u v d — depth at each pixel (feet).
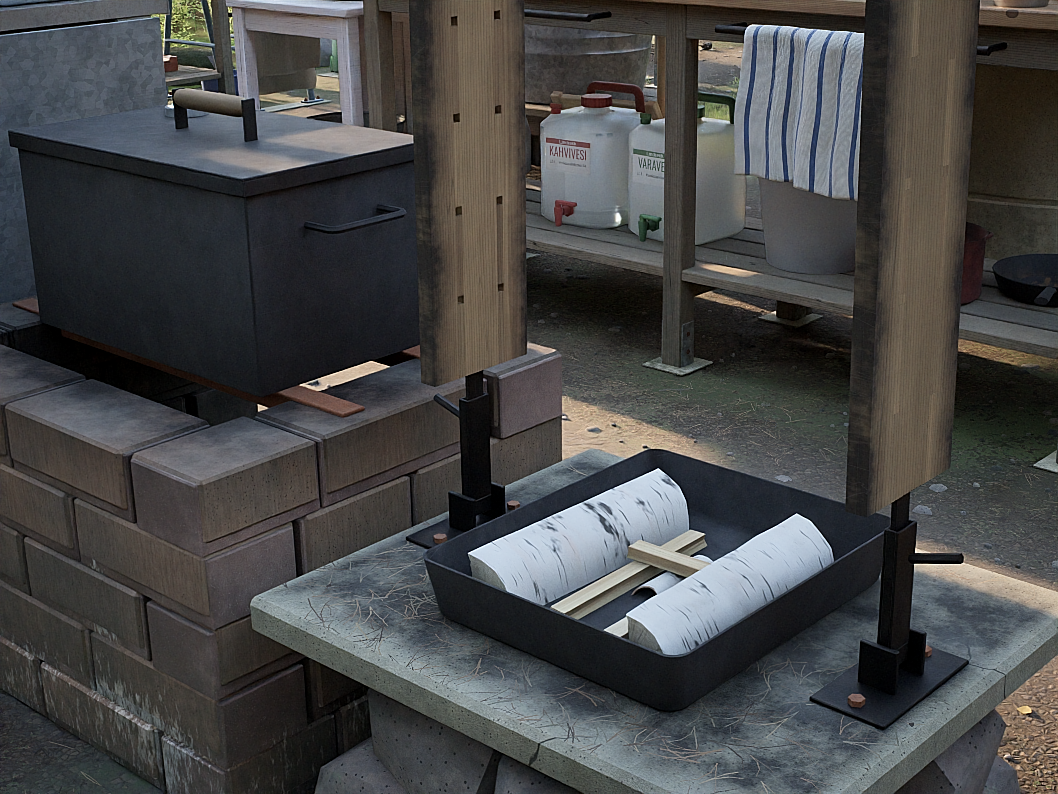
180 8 32.672
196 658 5.904
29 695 6.958
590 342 11.827
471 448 5.968
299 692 6.189
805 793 4.422
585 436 10.016
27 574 6.705
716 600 5.167
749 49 9.732
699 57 25.996
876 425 4.505
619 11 10.732
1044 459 9.473
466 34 5.416
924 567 5.740
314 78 14.629
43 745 6.746
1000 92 11.264
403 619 5.435
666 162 10.779
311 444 5.951
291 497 5.932
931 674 4.990
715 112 20.835
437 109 5.396
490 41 5.510
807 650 5.181
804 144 9.621
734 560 5.362
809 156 9.630
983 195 11.568
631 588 5.591
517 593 5.406
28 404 6.392
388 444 6.260
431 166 5.438
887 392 4.513
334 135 6.844
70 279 7.118
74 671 6.637
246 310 6.270
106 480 5.999
